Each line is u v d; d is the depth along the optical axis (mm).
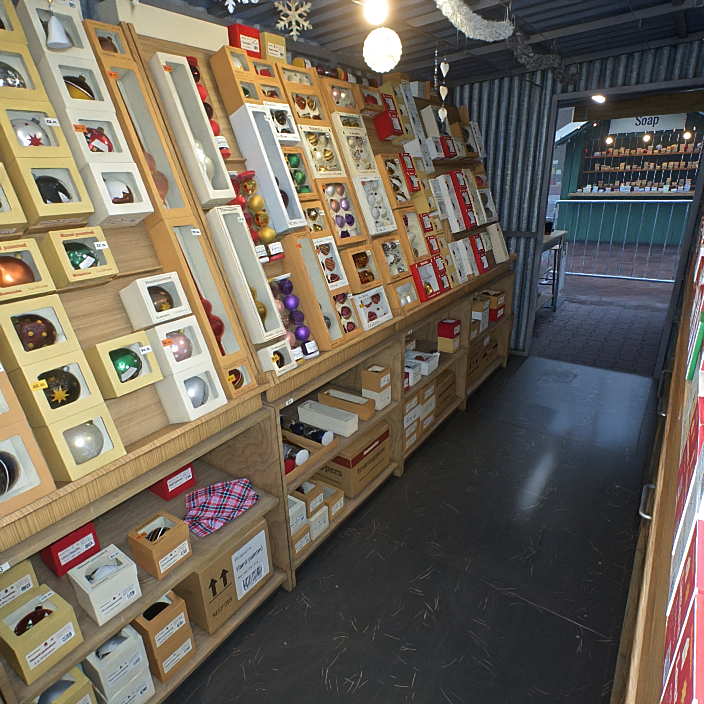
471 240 2912
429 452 2663
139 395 1275
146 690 1341
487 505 2225
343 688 1455
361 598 1761
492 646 1566
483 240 3016
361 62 2703
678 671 284
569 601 1717
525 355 3973
